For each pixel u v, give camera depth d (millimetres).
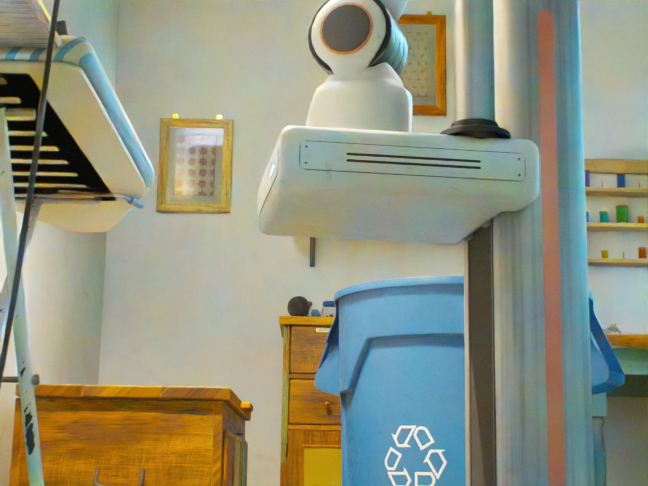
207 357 3971
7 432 2775
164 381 3953
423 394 2520
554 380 1438
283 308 4009
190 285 4023
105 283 4021
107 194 2050
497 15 1557
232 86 4177
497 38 1551
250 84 4179
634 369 3298
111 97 1610
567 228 1482
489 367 1507
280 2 4246
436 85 4173
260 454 3905
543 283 1462
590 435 1442
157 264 4037
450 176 1395
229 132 4120
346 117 1516
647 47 4224
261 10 4239
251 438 3915
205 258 4044
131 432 2553
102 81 1542
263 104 4164
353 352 2661
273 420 3929
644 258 4006
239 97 4168
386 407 2567
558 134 1507
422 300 2543
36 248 3031
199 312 4004
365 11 1556
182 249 4049
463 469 2468
